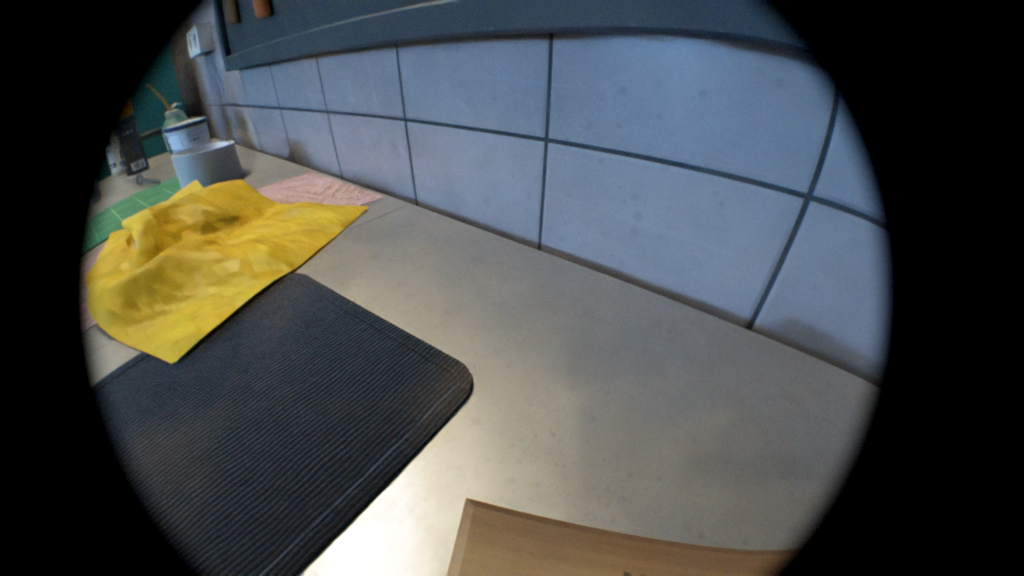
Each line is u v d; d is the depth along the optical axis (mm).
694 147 231
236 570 125
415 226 395
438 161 410
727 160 220
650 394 201
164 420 185
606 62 242
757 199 218
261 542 136
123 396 197
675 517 145
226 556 129
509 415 193
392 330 249
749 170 214
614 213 295
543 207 341
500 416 193
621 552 94
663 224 271
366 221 410
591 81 256
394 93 405
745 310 256
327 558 135
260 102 685
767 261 231
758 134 201
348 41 370
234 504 149
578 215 319
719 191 233
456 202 422
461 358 229
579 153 291
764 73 182
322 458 171
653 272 296
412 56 359
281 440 179
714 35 171
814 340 228
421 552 138
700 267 266
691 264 270
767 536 132
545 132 302
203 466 164
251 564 128
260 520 144
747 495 149
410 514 152
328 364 224
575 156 294
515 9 236
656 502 151
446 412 193
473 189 393
